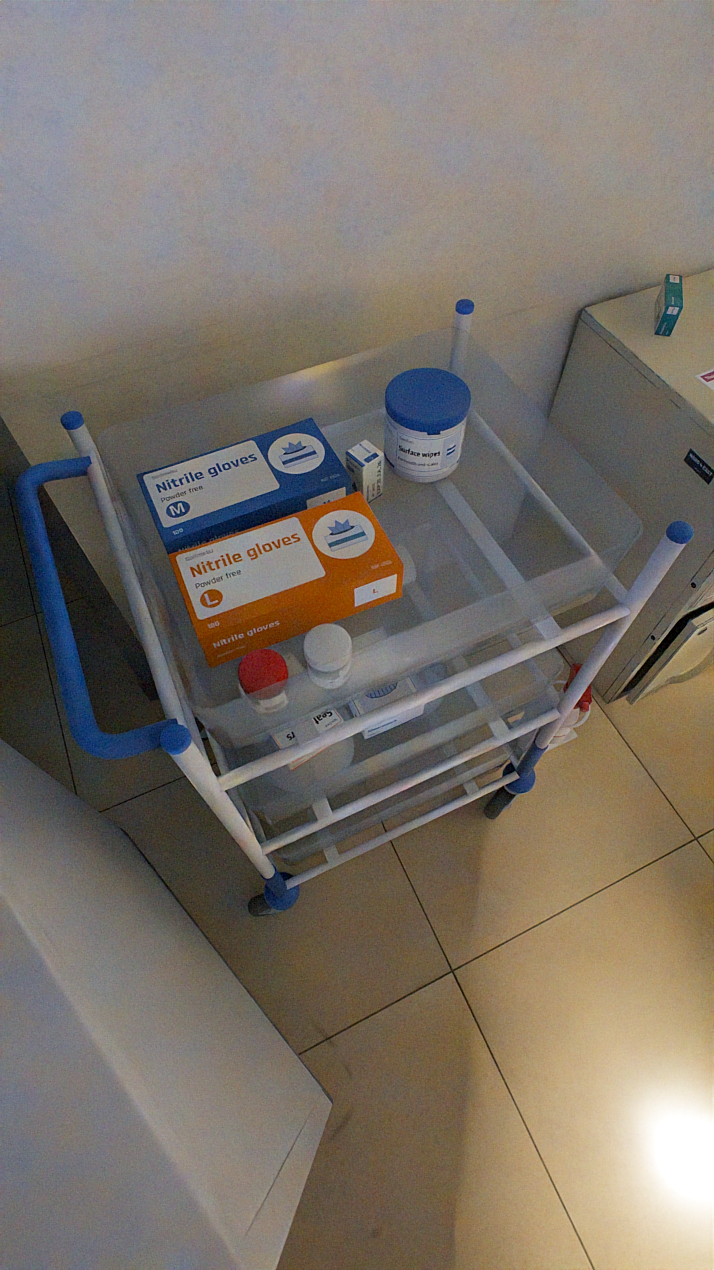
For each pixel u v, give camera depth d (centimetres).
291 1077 84.7
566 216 95.1
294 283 85.1
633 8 76.0
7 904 42.1
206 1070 52.8
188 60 62.3
